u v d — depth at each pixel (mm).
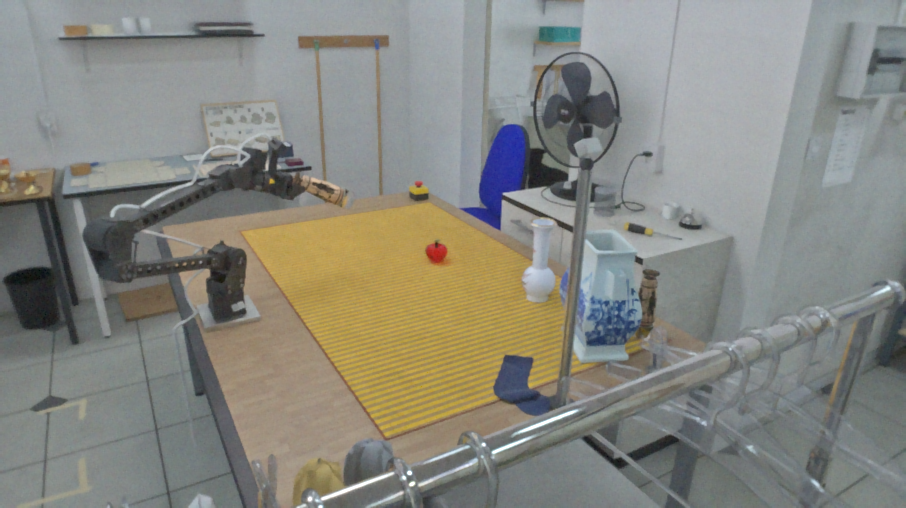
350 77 3881
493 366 1511
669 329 1704
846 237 2446
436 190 4031
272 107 3653
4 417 2503
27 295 3093
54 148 3195
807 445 2440
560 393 1342
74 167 3049
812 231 2288
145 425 2484
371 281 1963
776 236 2076
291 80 3701
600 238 1574
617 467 2311
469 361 1530
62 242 3303
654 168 2328
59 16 3010
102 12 3096
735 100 2020
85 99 3191
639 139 2420
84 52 3061
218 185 1589
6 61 2962
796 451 2406
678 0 2131
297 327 1676
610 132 2311
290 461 1182
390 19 3882
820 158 2143
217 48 3432
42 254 3336
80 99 3179
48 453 2310
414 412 1333
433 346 1595
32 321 3160
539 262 1806
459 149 3673
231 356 1531
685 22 2134
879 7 2016
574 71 2350
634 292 1472
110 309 3418
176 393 2694
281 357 1532
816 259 2379
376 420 1305
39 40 3002
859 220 2454
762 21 1887
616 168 2559
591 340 1508
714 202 2165
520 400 1371
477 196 3845
